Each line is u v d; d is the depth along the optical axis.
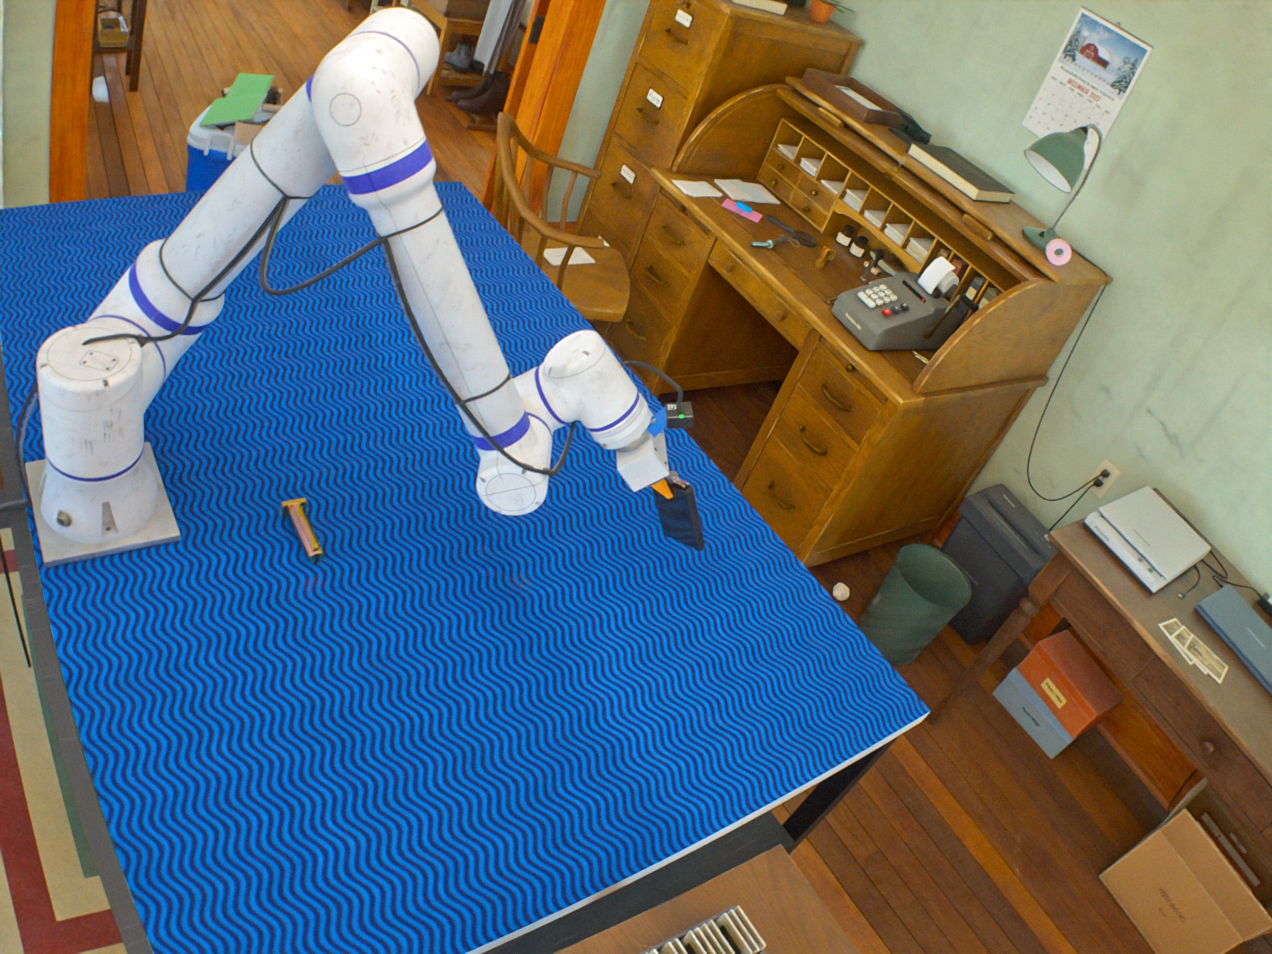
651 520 1.774
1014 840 2.336
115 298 1.296
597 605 1.568
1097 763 2.655
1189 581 2.197
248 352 1.763
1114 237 2.565
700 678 1.517
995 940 2.066
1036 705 2.630
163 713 1.149
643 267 3.147
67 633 1.177
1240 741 1.776
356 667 1.319
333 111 0.986
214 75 4.394
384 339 1.935
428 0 4.842
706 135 2.974
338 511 1.536
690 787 1.348
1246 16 2.083
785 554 1.823
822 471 2.625
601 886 1.181
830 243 2.993
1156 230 2.450
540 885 1.155
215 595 1.324
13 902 1.413
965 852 2.259
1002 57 2.753
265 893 1.019
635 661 1.502
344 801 1.154
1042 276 2.432
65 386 1.127
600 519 1.731
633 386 1.451
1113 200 2.545
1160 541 2.192
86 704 1.111
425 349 1.184
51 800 1.600
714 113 2.937
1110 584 2.059
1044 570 2.204
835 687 1.594
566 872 1.181
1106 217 2.575
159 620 1.255
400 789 1.196
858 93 3.133
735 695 1.512
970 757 2.525
